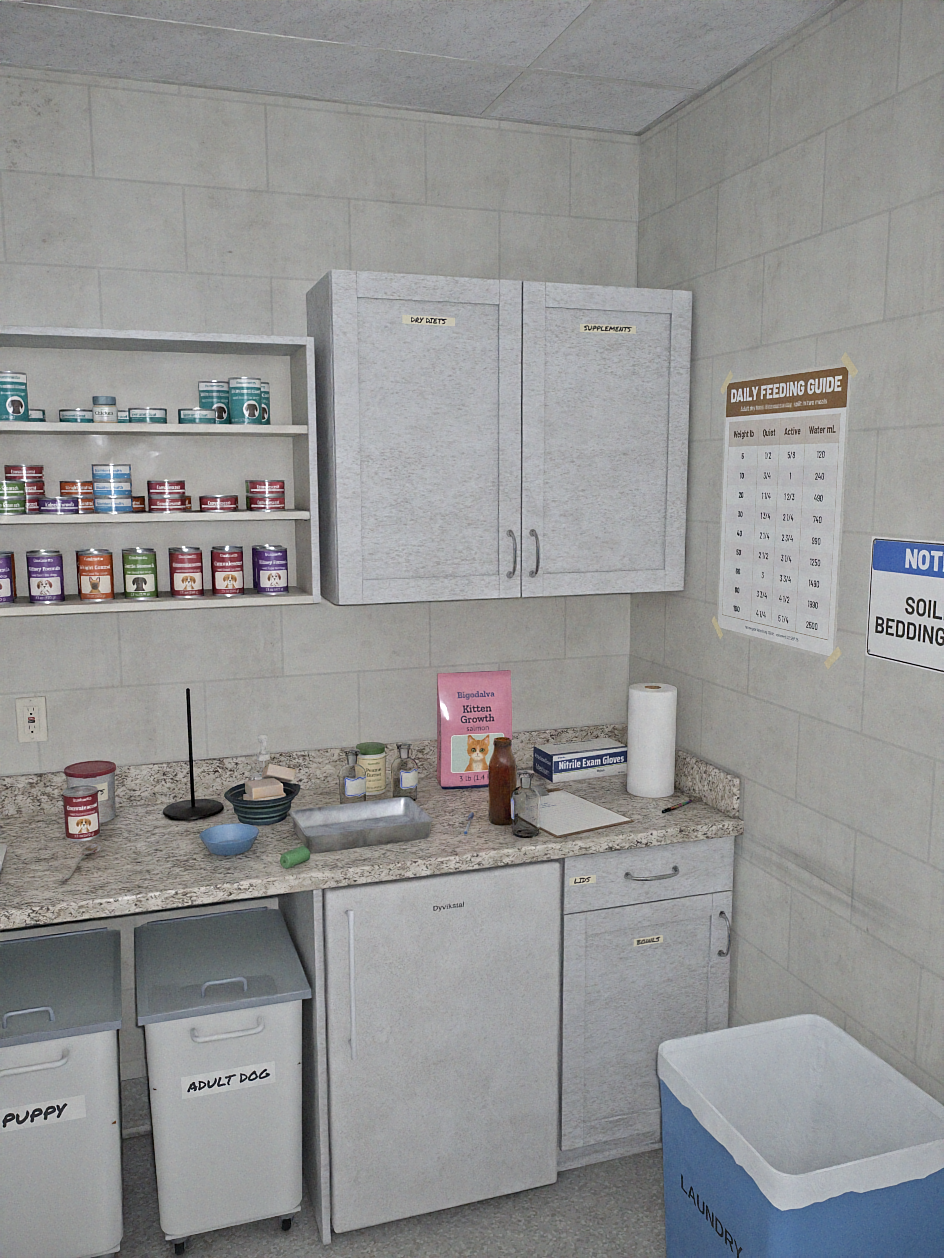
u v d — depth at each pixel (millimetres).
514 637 2944
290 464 2667
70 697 2588
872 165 1997
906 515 1959
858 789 2129
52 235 2429
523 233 2785
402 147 2653
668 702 2659
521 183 2764
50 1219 2191
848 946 2185
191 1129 2258
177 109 2475
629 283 2901
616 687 3070
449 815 2558
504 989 2397
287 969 2490
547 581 2597
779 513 2333
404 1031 2331
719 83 2469
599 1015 2512
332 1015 2272
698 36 2211
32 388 2452
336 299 2335
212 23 2140
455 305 2431
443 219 2712
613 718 3082
